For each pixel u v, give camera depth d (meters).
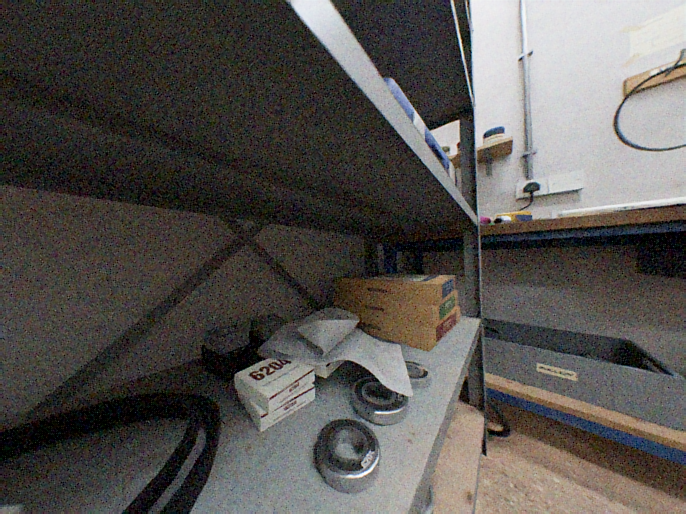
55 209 0.245
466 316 0.544
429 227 0.619
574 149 0.742
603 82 0.697
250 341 0.356
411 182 0.271
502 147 0.807
